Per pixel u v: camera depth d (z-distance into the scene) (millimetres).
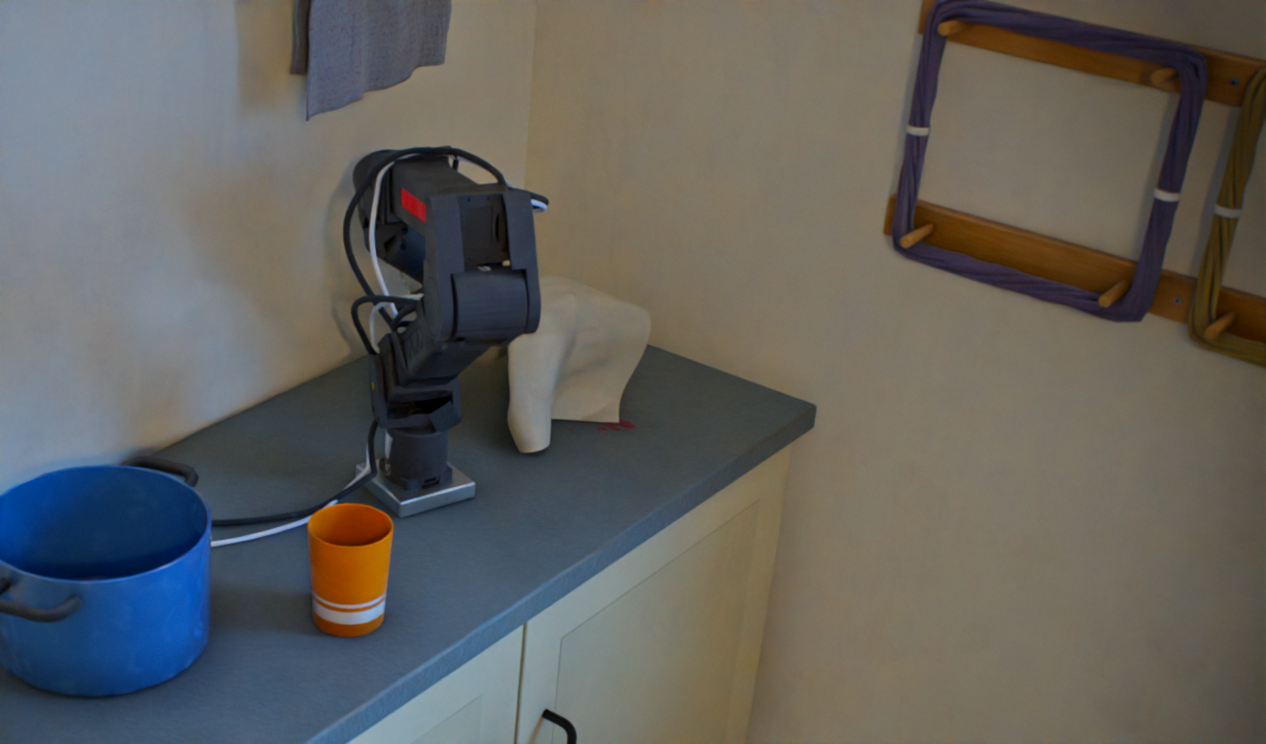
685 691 2052
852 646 2179
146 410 1867
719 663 2100
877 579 2123
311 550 1565
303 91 1887
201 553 1503
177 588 1484
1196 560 1862
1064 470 1922
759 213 2053
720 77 2024
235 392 1966
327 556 1549
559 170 2214
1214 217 1689
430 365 1637
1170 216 1716
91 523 1626
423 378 1692
